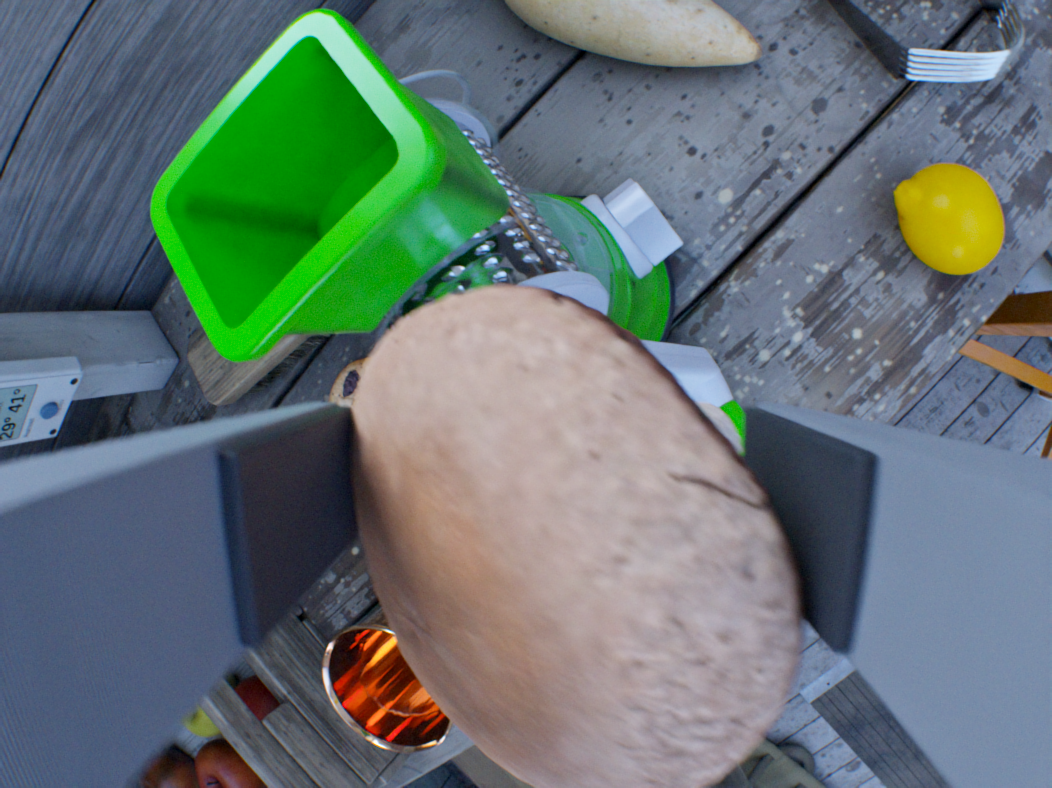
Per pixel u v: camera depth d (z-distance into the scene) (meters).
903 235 0.299
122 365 0.434
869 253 0.331
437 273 0.199
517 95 0.385
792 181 0.340
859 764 1.172
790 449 0.061
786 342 0.352
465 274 0.196
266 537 0.052
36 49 0.257
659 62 0.330
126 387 0.457
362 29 0.415
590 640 0.050
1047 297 0.407
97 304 0.482
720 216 0.356
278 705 0.429
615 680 0.050
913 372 0.329
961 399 1.057
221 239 0.172
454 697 0.066
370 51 0.134
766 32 0.332
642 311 0.321
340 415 0.074
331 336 0.446
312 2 0.403
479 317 0.062
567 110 0.377
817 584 0.052
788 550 0.050
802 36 0.325
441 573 0.060
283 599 0.055
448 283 0.197
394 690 0.399
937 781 1.107
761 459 0.070
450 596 0.059
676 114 0.357
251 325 0.148
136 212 0.442
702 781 0.056
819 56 0.324
